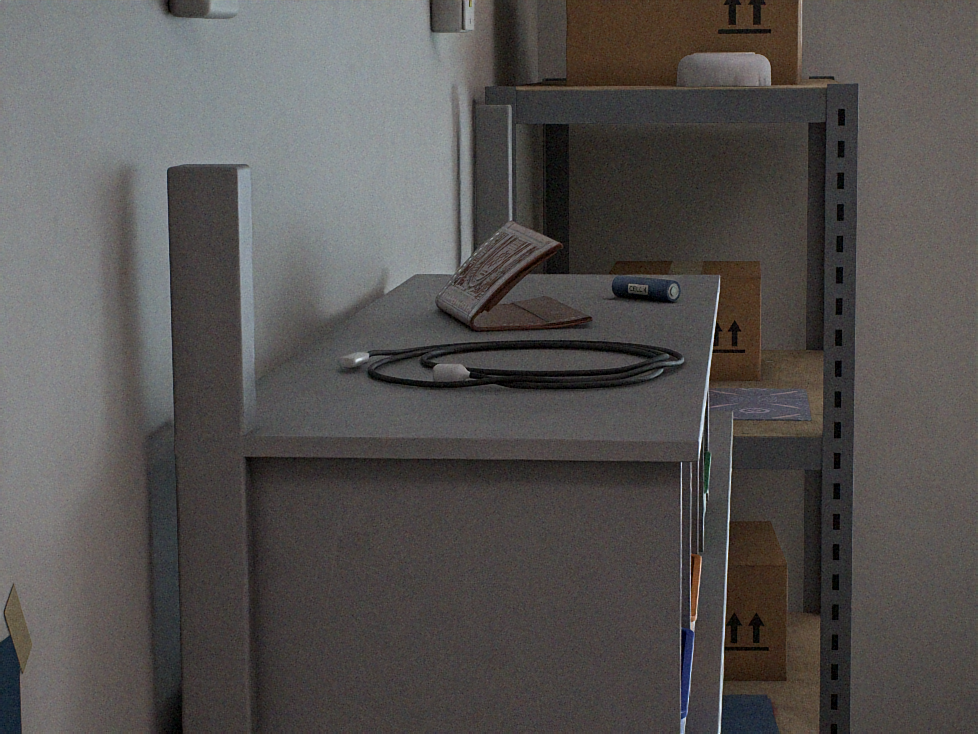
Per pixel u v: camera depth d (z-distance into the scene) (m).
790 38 2.907
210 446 1.251
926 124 3.565
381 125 2.081
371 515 1.263
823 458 2.772
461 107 2.661
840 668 2.806
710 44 2.923
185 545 1.260
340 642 1.275
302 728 1.285
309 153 1.740
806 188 3.599
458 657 1.269
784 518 3.677
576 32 2.946
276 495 1.267
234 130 1.486
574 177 3.638
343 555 1.268
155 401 1.292
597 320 1.770
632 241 3.642
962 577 3.659
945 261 3.591
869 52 3.559
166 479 1.318
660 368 1.467
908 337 3.614
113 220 1.204
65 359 1.121
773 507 3.677
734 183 3.611
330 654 1.277
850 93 2.707
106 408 1.193
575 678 1.263
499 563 1.258
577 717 1.266
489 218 2.636
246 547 1.258
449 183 2.558
